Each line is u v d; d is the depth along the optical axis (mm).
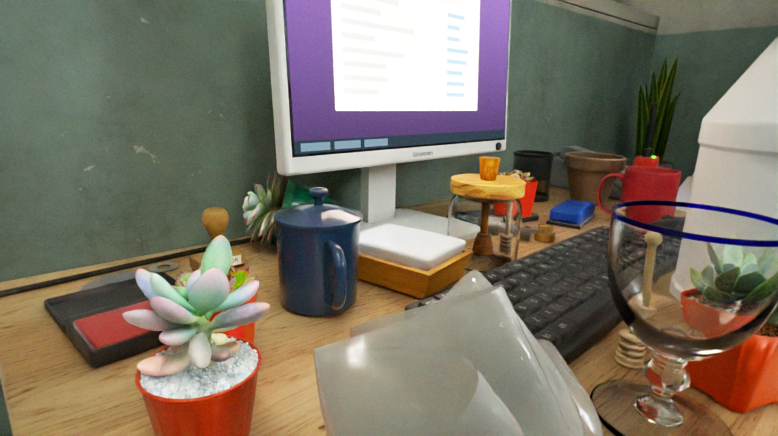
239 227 679
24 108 489
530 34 1061
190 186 619
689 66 1476
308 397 327
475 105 740
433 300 428
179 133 596
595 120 1370
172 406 232
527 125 1134
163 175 594
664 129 1341
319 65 520
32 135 498
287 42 488
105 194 555
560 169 1122
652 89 1318
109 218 563
